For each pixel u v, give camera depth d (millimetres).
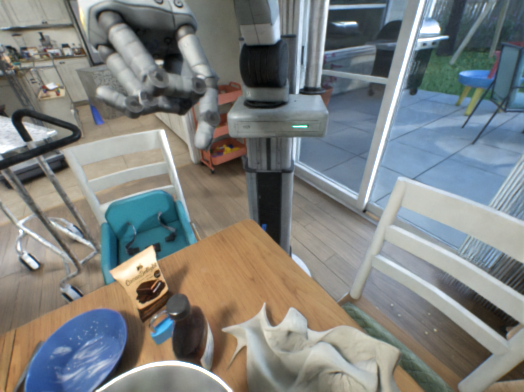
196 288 563
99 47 208
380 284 1364
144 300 470
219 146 2692
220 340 468
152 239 1011
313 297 530
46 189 2390
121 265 415
